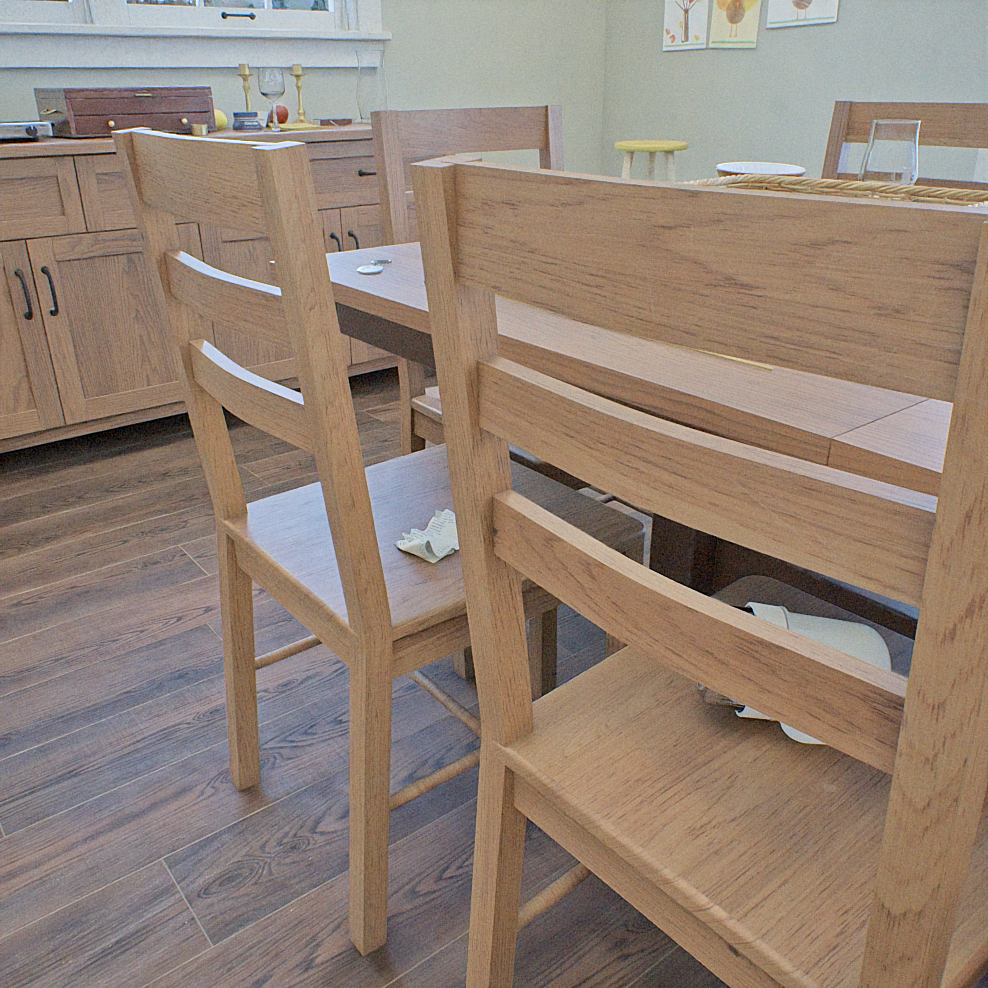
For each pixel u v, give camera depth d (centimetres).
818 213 39.2
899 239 37.3
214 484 120.9
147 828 132.9
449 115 162.5
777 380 77.4
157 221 105.1
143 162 98.8
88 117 238.8
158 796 138.9
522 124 171.8
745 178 128.4
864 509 43.6
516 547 68.5
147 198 101.1
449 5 334.7
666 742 81.0
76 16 267.9
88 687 164.0
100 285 245.4
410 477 135.5
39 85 262.7
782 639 51.5
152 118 248.8
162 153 91.1
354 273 121.8
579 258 50.0
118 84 275.3
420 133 159.4
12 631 181.0
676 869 68.0
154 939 115.7
